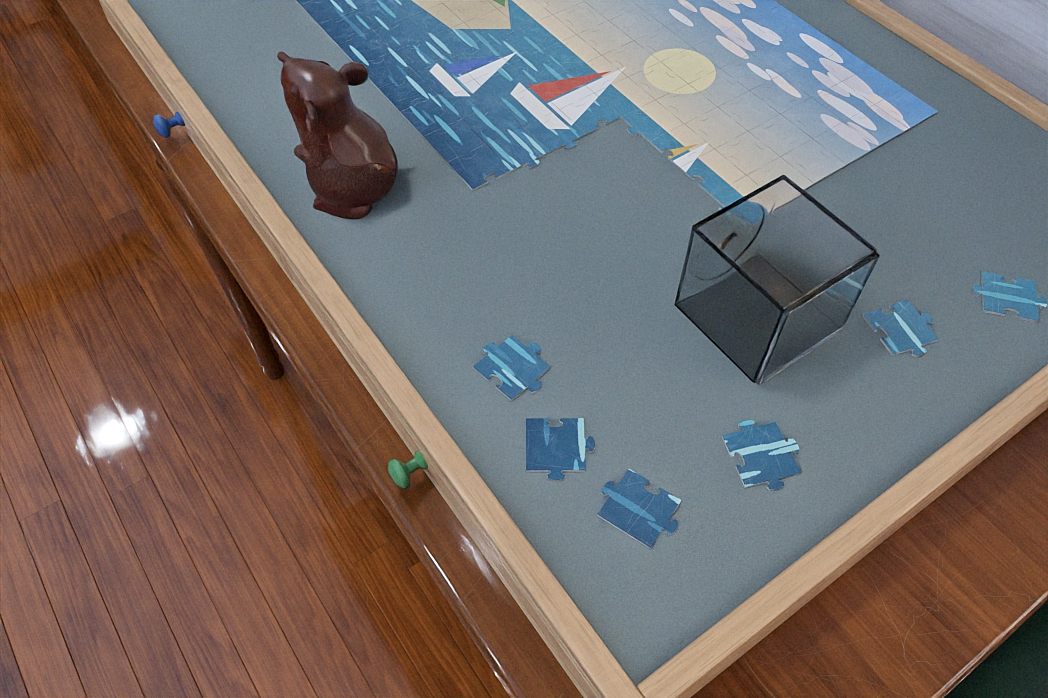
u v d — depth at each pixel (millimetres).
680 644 443
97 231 1656
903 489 486
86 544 1290
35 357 1486
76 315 1539
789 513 485
